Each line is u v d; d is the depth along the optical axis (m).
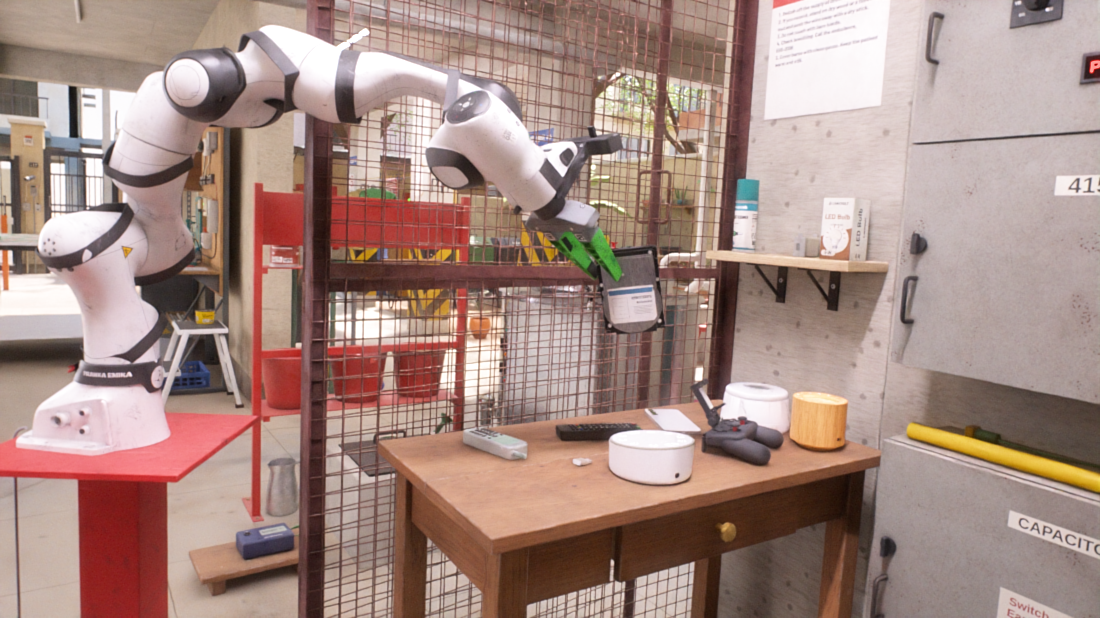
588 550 1.054
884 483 1.213
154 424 1.226
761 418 1.431
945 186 1.120
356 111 1.110
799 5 1.596
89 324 1.170
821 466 1.273
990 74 1.061
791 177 1.623
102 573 1.215
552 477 1.150
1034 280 1.015
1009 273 1.042
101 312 1.160
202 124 1.156
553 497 1.066
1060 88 0.984
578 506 1.036
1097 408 1.128
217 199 4.592
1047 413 1.188
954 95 1.106
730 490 1.147
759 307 1.706
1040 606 1.012
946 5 1.115
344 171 13.746
